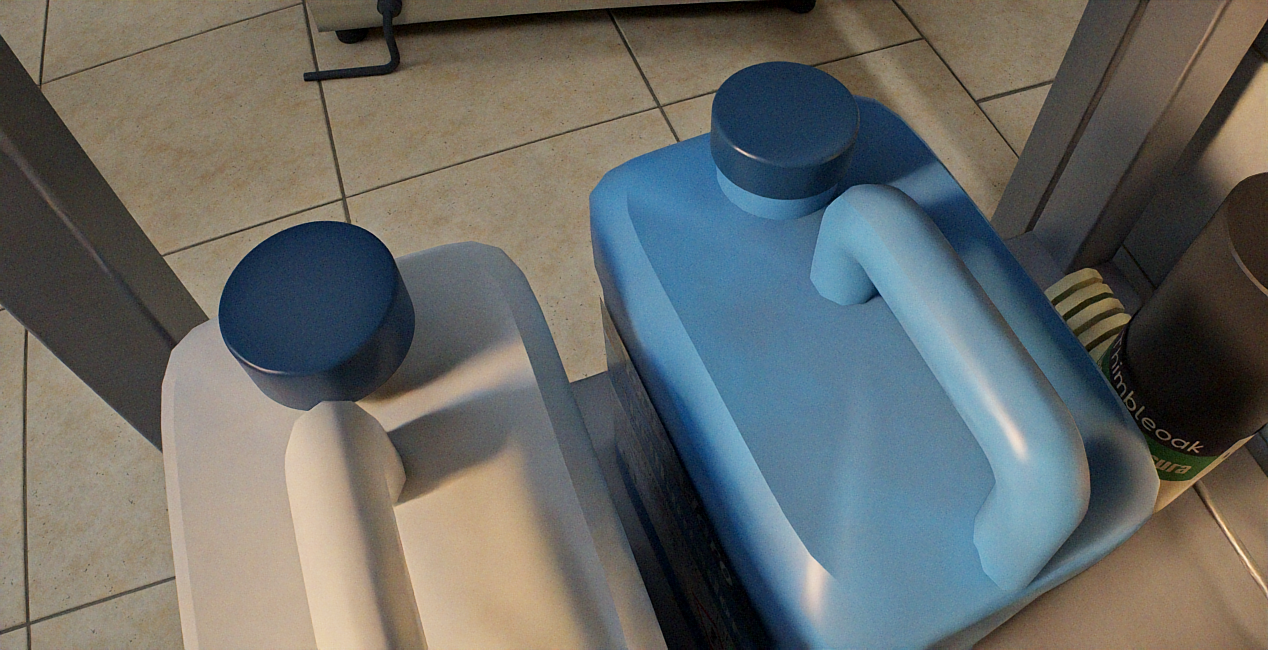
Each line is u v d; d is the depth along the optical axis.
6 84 0.230
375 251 0.252
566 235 0.869
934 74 0.976
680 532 0.360
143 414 0.339
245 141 0.950
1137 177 0.472
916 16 1.028
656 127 0.940
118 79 1.015
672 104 0.961
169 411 0.263
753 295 0.276
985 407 0.208
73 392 0.791
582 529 0.239
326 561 0.188
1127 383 0.332
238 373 0.266
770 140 0.270
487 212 0.886
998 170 0.901
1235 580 0.444
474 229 0.876
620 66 0.991
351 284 0.246
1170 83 0.414
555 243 0.864
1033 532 0.208
